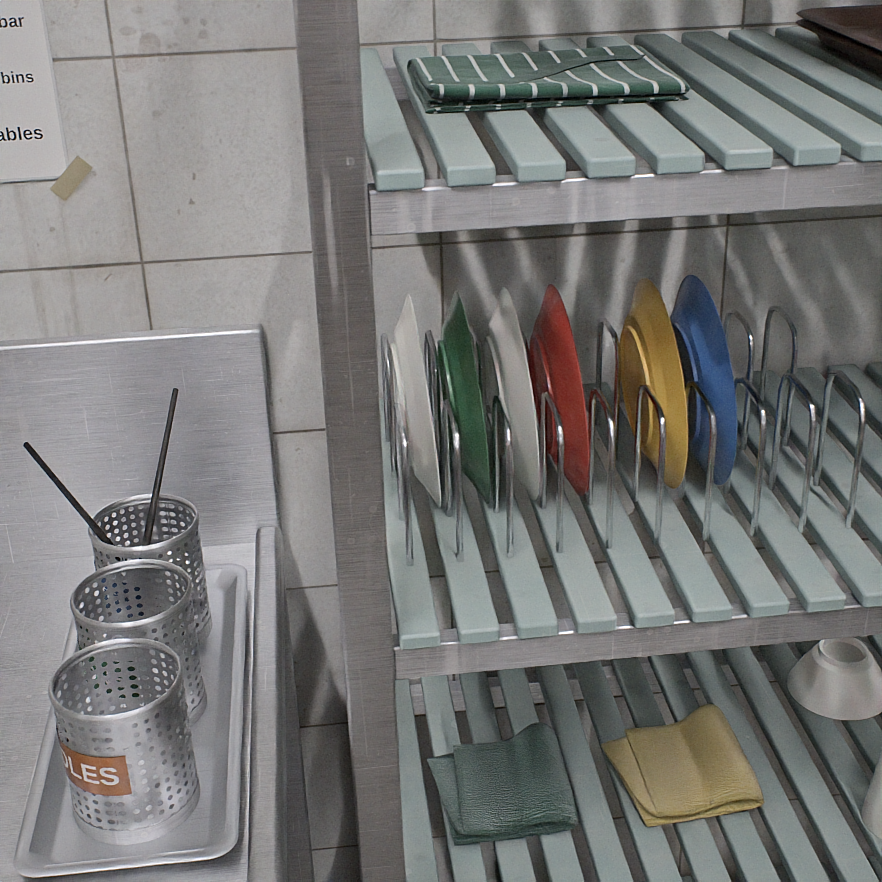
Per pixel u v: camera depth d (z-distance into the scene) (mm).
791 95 980
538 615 1006
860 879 1229
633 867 1745
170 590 1201
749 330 1199
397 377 1087
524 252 1332
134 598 1170
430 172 1283
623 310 1374
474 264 1331
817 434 1266
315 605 1497
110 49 1196
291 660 1445
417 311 1348
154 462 1364
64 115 1218
